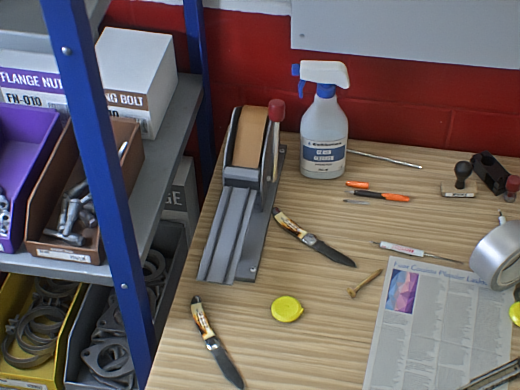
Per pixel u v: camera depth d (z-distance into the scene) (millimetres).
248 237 1500
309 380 1323
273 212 1539
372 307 1411
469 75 1518
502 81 1515
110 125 1092
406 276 1451
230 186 1474
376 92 1586
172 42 1529
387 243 1485
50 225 1369
